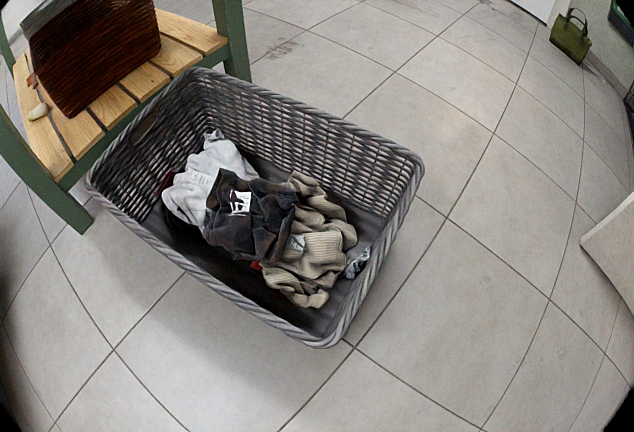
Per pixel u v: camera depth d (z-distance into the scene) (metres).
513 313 0.693
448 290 0.728
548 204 0.846
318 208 0.670
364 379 0.634
